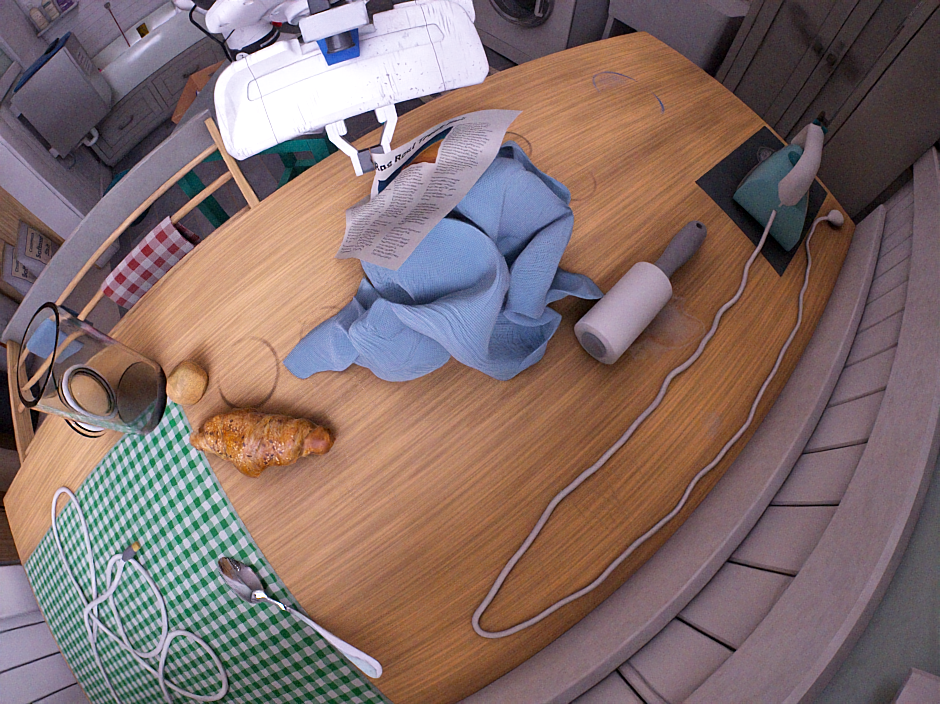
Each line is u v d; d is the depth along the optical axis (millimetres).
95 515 319
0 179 616
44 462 330
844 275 408
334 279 413
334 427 368
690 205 453
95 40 1130
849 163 443
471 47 231
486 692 277
